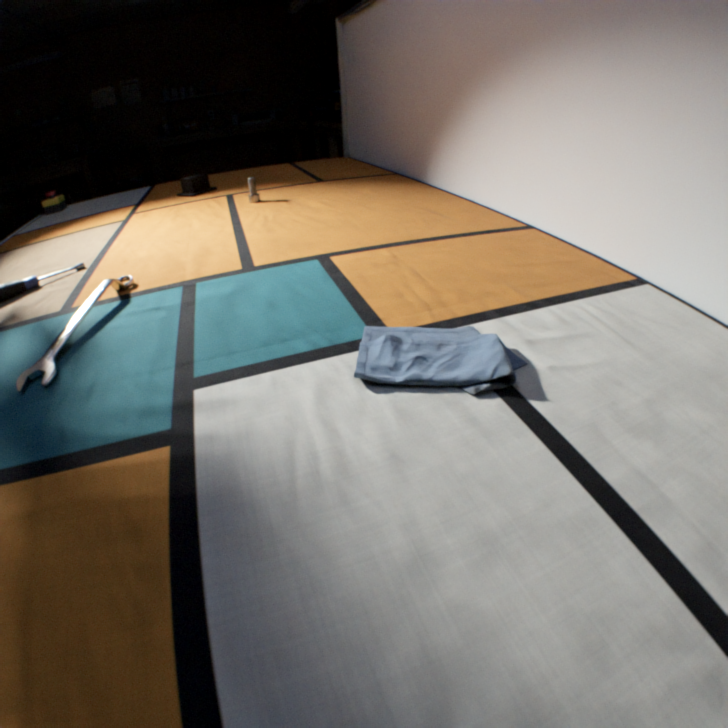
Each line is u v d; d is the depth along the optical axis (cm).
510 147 70.9
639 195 48.3
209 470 27.3
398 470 26.8
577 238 62.1
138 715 14.2
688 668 14.1
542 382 33.7
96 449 29.0
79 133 368.7
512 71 63.0
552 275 52.5
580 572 19.7
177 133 391.8
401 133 111.8
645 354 36.4
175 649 17.1
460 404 32.0
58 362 39.8
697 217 40.9
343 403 32.8
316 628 18.3
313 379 35.5
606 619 17.2
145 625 18.1
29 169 331.8
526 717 14.0
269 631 18.2
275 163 474.5
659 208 45.9
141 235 80.0
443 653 17.0
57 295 56.2
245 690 15.7
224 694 15.5
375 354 37.9
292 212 84.7
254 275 56.0
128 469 27.3
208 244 69.8
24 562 20.4
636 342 38.2
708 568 18.3
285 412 32.1
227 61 384.6
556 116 57.7
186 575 20.7
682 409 29.6
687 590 17.5
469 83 75.6
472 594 19.4
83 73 334.1
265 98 424.0
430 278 52.4
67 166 336.6
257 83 410.6
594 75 47.8
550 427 29.2
